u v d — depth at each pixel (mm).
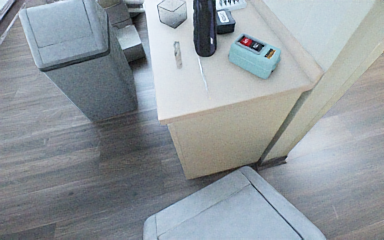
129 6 2150
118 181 1174
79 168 1234
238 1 809
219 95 549
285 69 594
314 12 518
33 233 1033
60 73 1037
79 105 1258
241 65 603
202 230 442
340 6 439
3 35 2186
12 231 1041
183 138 643
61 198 1132
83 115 1482
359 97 1441
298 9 576
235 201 489
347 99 1437
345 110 1382
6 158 1302
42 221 1066
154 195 1116
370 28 422
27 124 1459
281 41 668
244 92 550
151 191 1130
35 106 1560
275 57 542
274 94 548
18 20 2401
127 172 1204
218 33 711
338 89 622
